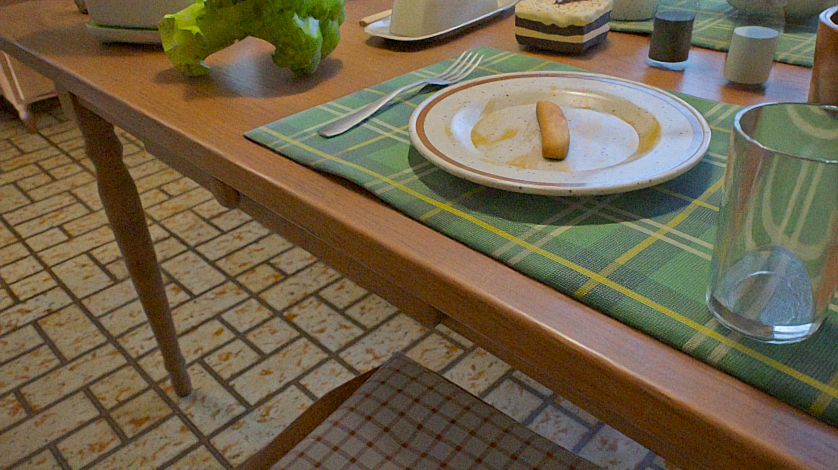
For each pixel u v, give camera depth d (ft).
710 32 2.221
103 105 2.061
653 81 1.876
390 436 1.916
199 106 1.859
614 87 1.670
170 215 6.255
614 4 2.354
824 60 1.225
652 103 1.574
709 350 0.932
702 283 1.064
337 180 1.442
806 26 2.244
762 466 0.807
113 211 3.426
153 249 3.679
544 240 1.185
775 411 0.848
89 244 5.876
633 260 1.115
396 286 1.619
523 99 1.684
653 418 0.906
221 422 4.058
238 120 1.759
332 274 5.332
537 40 2.133
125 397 4.271
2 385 4.412
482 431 1.910
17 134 8.110
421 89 1.871
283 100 1.871
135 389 4.329
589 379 0.967
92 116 3.136
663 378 0.905
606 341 0.972
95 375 4.456
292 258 5.552
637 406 0.919
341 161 1.486
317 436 1.934
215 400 4.216
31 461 3.866
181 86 2.009
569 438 3.845
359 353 4.531
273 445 2.055
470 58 2.088
